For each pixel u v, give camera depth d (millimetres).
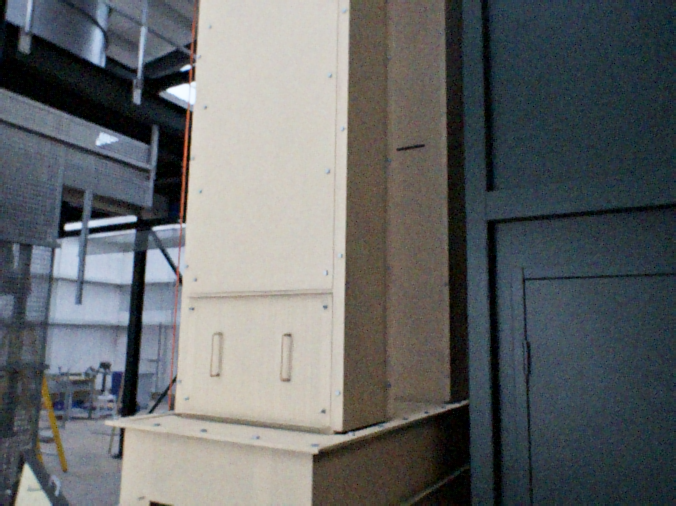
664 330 1589
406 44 2817
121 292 16446
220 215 1978
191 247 2031
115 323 17021
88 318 16452
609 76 1802
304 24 1912
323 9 1880
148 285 16880
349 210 1809
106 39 6429
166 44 11232
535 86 1918
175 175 7488
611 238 1729
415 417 1971
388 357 1965
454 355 2622
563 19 1904
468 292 1859
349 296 1772
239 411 1811
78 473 7426
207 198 2022
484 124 1917
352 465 1620
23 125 4151
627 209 1679
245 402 1804
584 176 1796
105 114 5481
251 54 2017
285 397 1730
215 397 1869
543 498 1682
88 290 16512
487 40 2032
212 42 2129
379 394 1912
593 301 1692
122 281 17490
